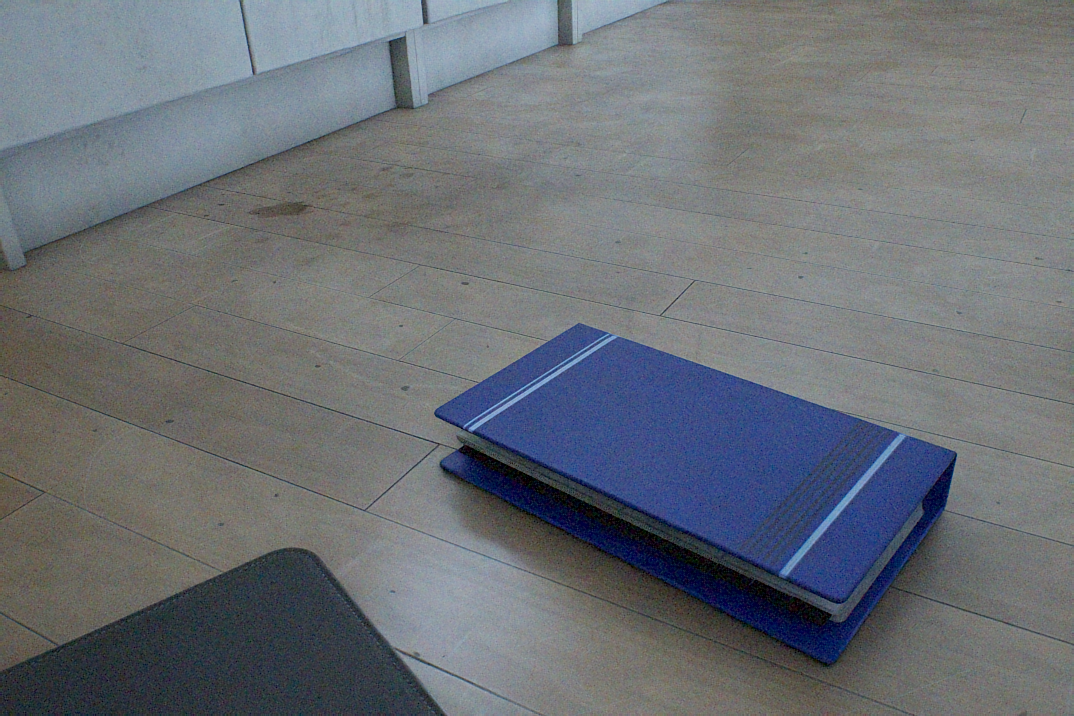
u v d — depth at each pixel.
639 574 0.482
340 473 0.568
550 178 1.037
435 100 1.362
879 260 0.813
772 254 0.833
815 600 0.432
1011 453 0.561
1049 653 0.427
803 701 0.408
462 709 0.411
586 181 1.024
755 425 0.522
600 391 0.559
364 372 0.674
